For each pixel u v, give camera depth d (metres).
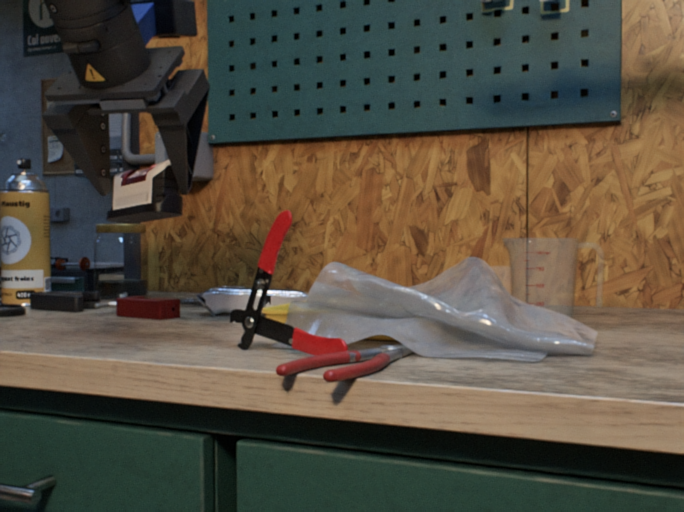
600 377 0.548
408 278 1.168
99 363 0.638
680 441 0.466
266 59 1.233
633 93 1.036
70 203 4.567
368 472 0.579
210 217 1.303
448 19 1.115
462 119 1.111
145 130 1.350
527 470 0.545
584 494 0.518
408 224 1.166
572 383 0.527
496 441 0.546
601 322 0.875
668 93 1.019
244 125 1.252
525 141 1.094
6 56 4.730
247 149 1.271
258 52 1.238
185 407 0.648
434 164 1.147
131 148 1.369
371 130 1.166
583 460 0.523
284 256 1.250
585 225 1.065
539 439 0.500
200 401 0.600
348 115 1.180
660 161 1.026
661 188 1.026
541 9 1.063
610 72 1.031
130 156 1.345
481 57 1.098
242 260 1.281
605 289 1.058
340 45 1.182
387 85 1.154
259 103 1.240
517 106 1.080
